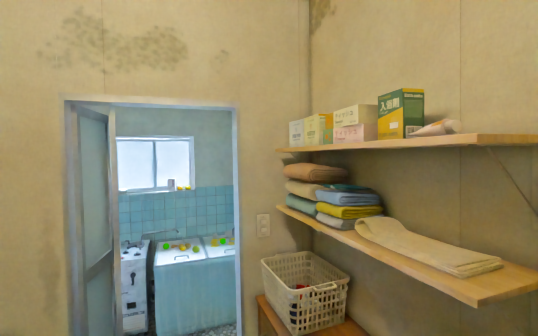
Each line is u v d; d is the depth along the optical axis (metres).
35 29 1.097
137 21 1.224
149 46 1.243
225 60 1.365
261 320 1.378
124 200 2.806
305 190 1.132
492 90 0.668
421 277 0.593
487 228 0.688
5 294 1.081
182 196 3.004
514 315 0.638
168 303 2.318
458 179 0.754
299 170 1.179
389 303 1.012
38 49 1.101
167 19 1.267
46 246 1.125
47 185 1.121
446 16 0.773
